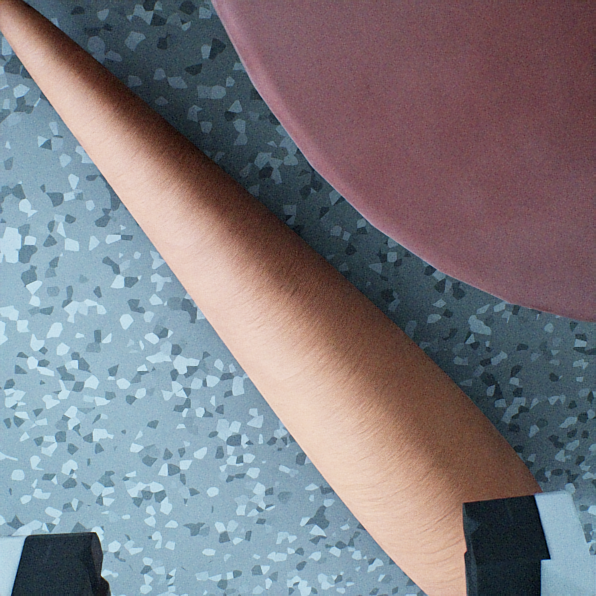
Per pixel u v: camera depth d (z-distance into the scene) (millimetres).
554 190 125
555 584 173
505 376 295
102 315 268
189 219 241
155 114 241
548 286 131
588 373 300
